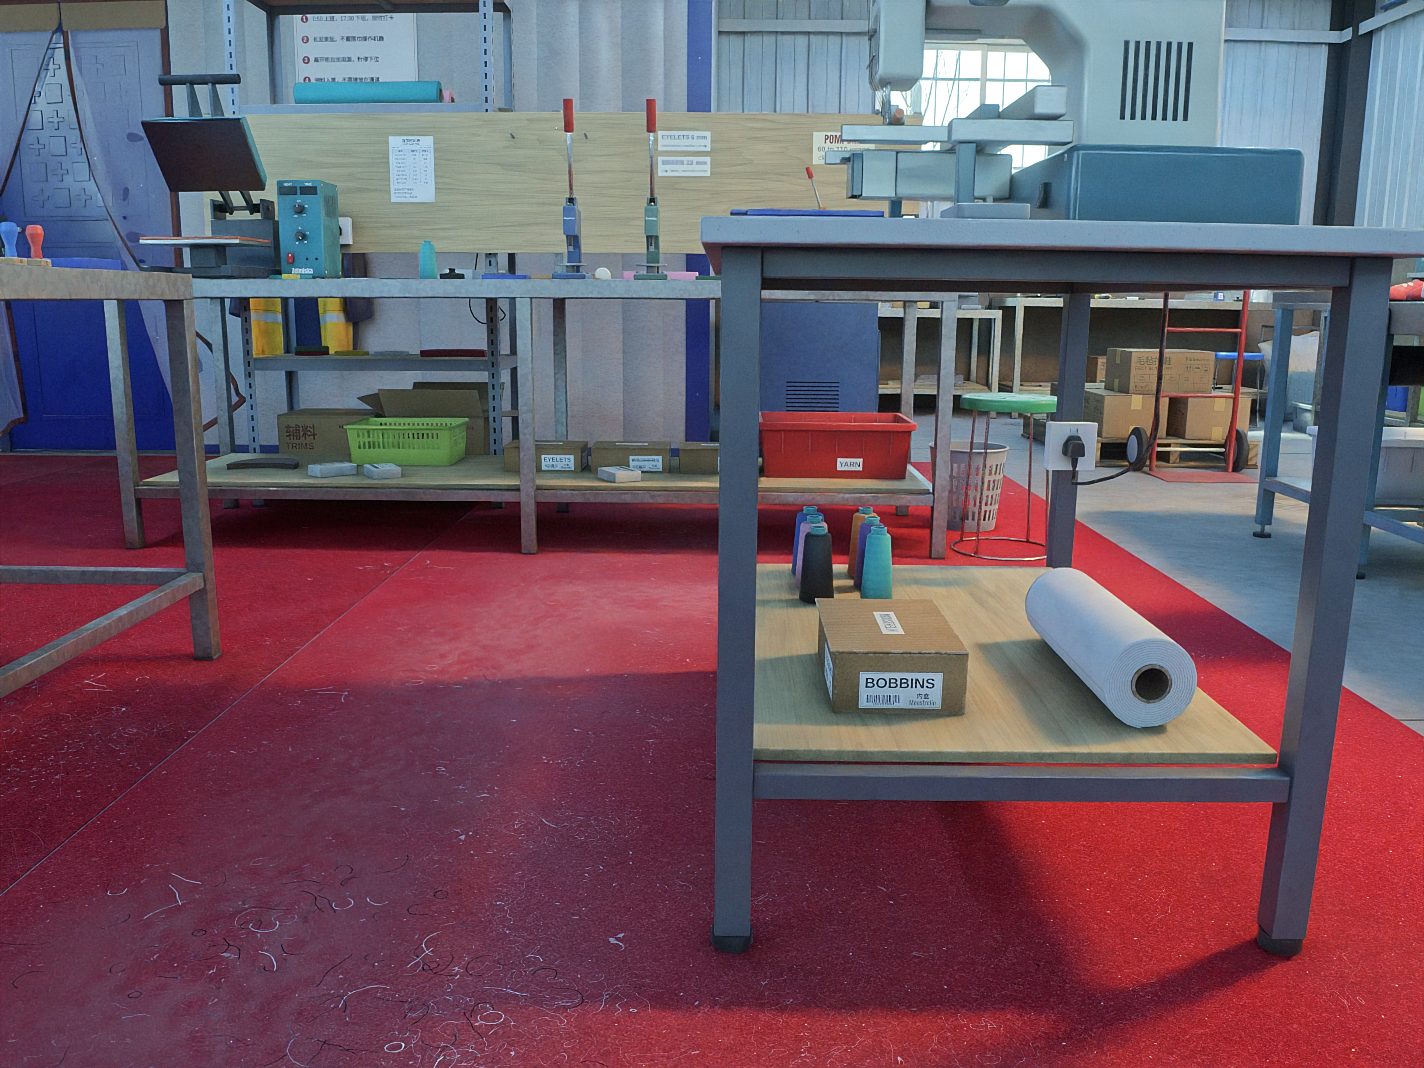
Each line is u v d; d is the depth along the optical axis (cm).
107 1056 103.8
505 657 226.4
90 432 529.3
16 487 428.2
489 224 365.1
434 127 359.3
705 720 193.0
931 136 140.2
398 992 115.2
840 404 545.3
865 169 150.4
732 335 110.1
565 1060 105.0
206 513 218.8
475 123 358.8
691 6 484.4
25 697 199.6
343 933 126.0
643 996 115.2
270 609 259.9
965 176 126.1
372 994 114.8
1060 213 128.2
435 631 243.8
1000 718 132.1
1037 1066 104.4
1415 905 132.3
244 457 371.2
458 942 124.6
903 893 136.1
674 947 124.2
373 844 147.2
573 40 488.5
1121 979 118.2
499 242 366.2
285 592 275.3
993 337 714.8
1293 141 764.1
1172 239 102.6
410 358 384.2
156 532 345.6
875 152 149.9
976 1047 107.2
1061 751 122.4
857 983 117.7
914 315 368.7
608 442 352.3
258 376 520.8
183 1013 110.7
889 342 783.8
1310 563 115.7
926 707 133.1
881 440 331.4
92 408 526.9
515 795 162.7
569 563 308.9
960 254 108.6
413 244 366.8
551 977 118.3
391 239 366.6
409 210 364.7
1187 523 374.4
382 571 297.9
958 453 350.4
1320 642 115.2
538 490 318.3
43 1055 103.6
